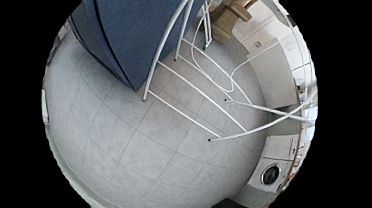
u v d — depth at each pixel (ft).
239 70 2.979
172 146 1.697
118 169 1.182
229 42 3.271
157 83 1.838
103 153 1.151
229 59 2.870
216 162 1.944
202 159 1.840
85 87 1.227
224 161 2.033
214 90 2.289
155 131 1.653
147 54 1.080
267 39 2.277
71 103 0.962
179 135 1.788
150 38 0.836
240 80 2.855
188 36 2.411
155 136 1.634
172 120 1.802
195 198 1.500
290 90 1.724
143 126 1.597
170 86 1.917
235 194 1.976
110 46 0.418
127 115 1.531
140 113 1.625
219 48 2.804
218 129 2.124
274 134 2.754
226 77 2.569
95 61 1.386
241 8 1.092
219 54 2.707
